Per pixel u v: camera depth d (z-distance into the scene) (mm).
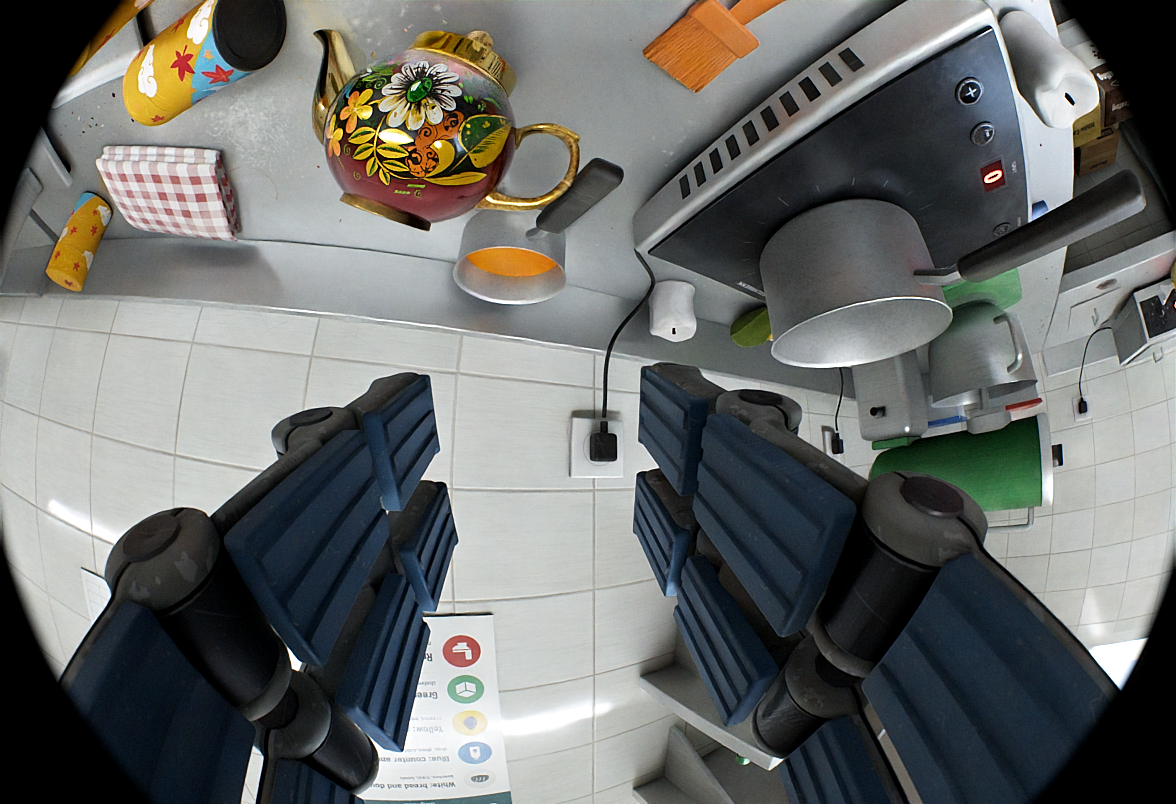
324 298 372
